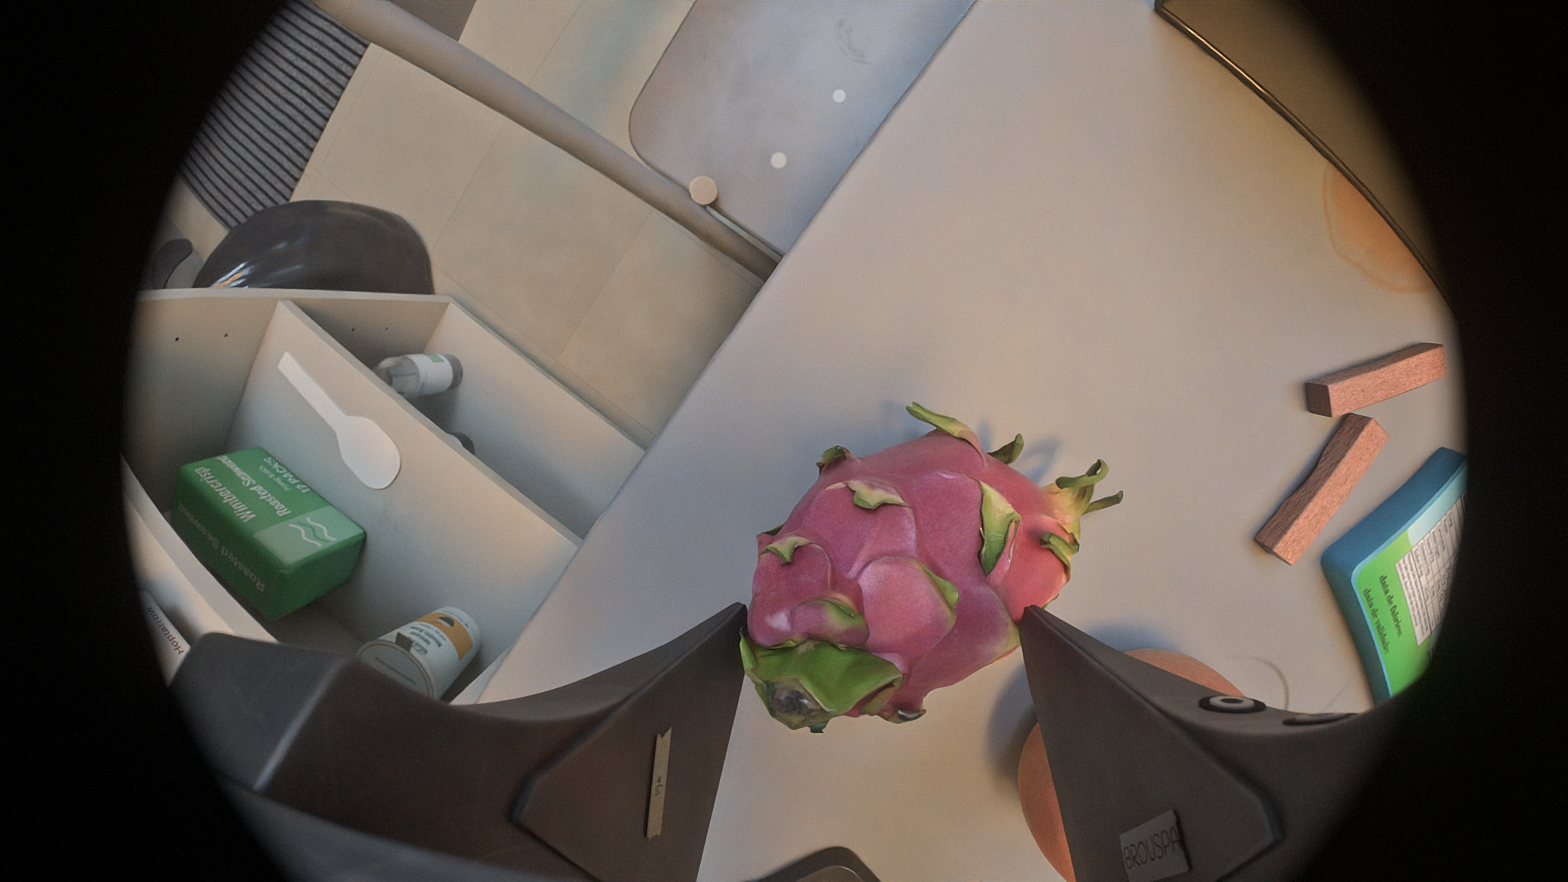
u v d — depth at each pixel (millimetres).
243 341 581
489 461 946
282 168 972
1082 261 193
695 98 462
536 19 884
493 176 942
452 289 987
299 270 740
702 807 111
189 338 506
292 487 606
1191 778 62
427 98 927
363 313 739
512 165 935
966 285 199
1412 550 180
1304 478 198
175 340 488
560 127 341
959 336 203
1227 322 191
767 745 243
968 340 203
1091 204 190
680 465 223
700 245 929
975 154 191
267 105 954
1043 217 192
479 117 925
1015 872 243
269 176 979
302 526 571
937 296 201
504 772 56
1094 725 92
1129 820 78
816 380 211
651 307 956
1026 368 202
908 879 250
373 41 244
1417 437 189
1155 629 215
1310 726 51
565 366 992
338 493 630
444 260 979
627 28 874
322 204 811
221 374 577
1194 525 206
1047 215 192
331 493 631
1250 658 213
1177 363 196
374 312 758
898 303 203
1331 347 188
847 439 214
